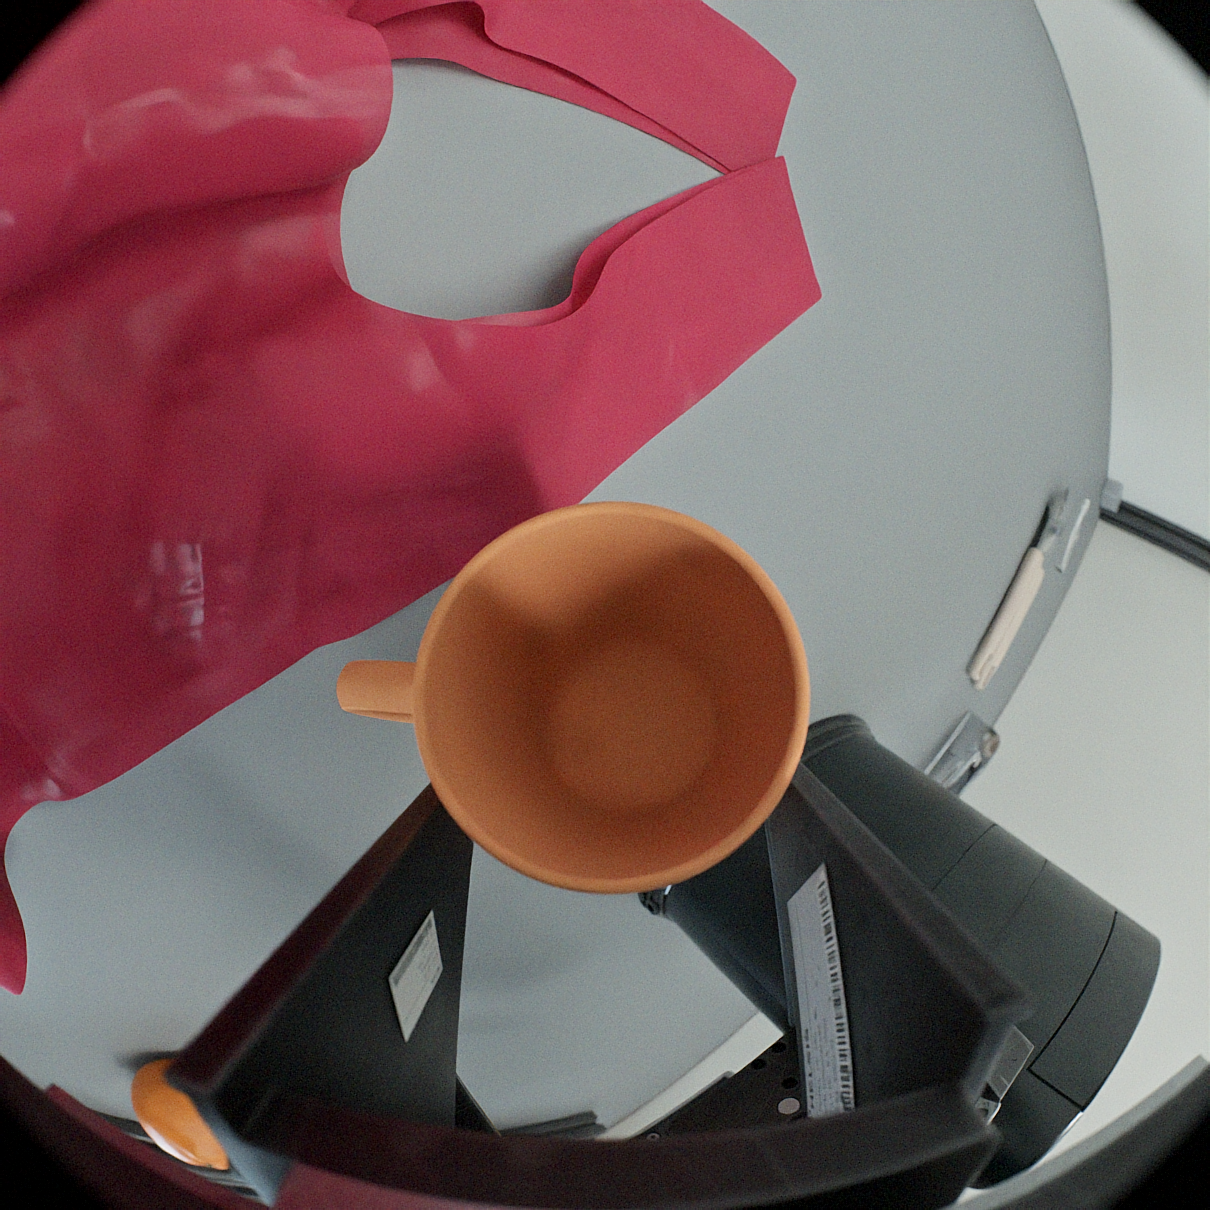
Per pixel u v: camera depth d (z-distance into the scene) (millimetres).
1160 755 434
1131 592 542
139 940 121
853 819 68
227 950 142
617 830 108
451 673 90
